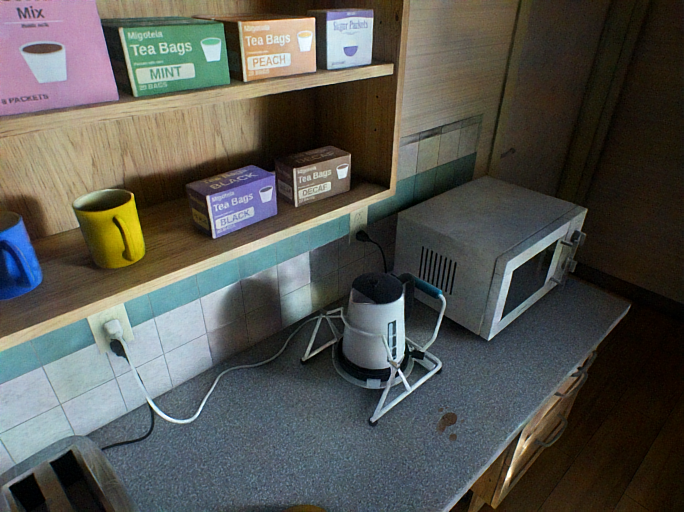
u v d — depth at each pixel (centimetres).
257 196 77.1
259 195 77.3
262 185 76.9
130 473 89.5
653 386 208.6
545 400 107.6
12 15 44.7
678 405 199.3
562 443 182.4
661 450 180.1
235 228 76.3
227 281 106.6
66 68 49.5
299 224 78.9
